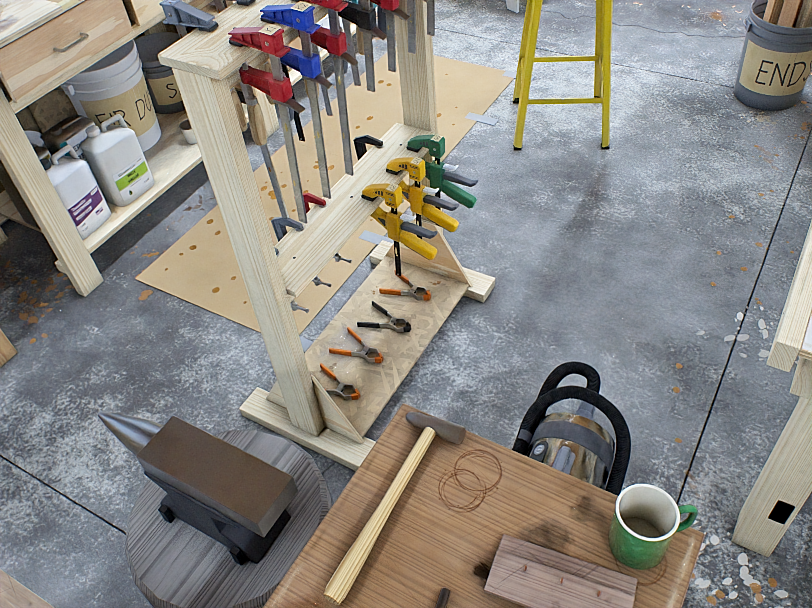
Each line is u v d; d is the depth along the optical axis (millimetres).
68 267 2469
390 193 1806
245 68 1319
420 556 1051
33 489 2055
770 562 1765
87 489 2042
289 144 1400
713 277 2417
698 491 1904
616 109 3123
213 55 1264
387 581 1030
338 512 1107
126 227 2821
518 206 2735
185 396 2240
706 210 2644
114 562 1889
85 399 2261
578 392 1877
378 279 2454
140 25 2363
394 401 2170
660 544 955
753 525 1718
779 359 1241
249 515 1088
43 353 2405
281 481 1123
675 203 2682
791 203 2636
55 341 2437
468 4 3894
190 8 1326
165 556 1250
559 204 2726
